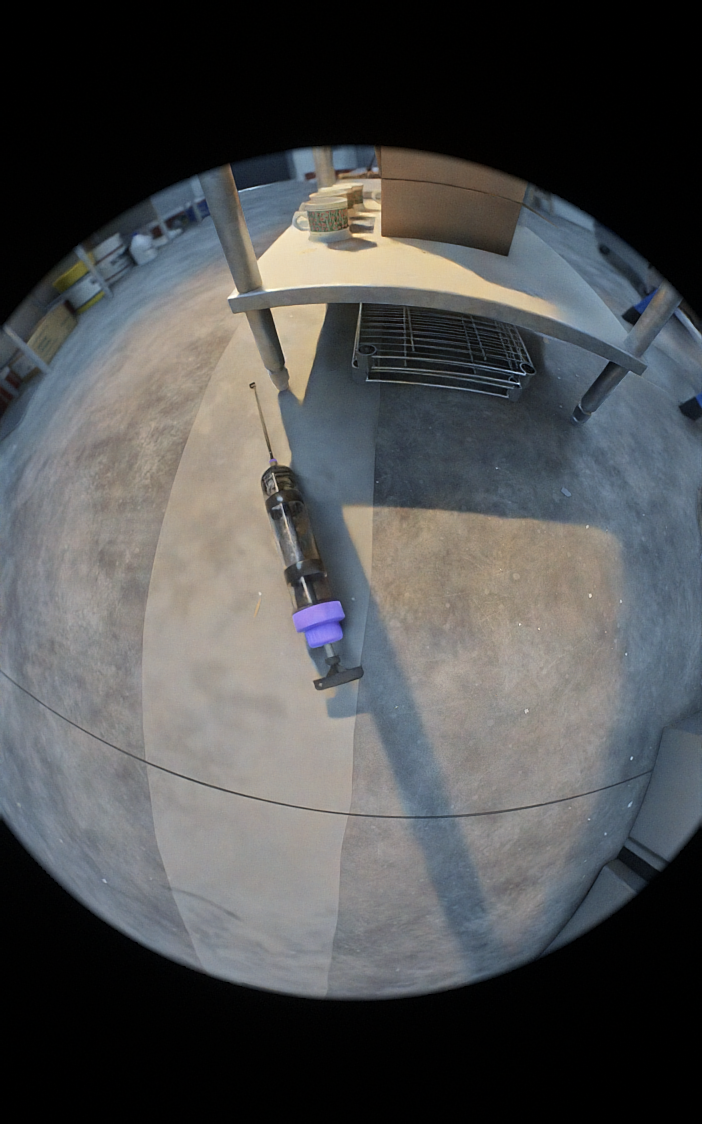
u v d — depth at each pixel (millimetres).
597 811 371
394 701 454
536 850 369
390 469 526
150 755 450
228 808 427
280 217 927
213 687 472
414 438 536
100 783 436
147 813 423
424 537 500
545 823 382
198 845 408
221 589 503
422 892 369
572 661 444
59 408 676
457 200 234
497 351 578
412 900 365
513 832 386
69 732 462
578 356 576
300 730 452
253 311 355
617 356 296
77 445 614
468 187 194
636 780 372
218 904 367
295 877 390
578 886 317
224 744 452
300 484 530
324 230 326
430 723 444
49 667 494
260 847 408
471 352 536
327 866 395
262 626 487
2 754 442
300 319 630
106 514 553
